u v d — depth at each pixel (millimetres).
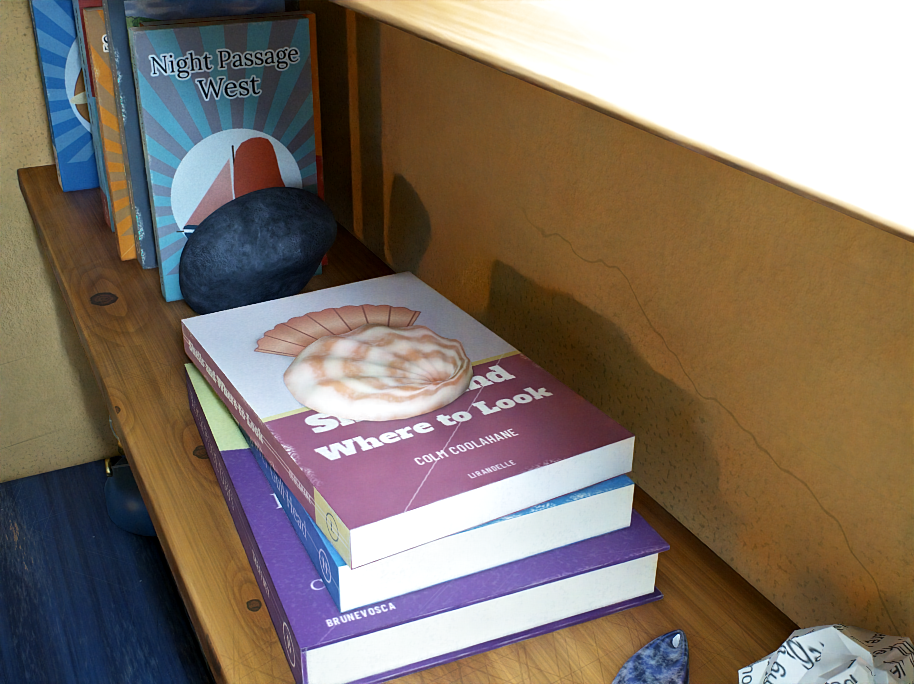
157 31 628
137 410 575
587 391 546
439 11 124
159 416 569
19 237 1002
